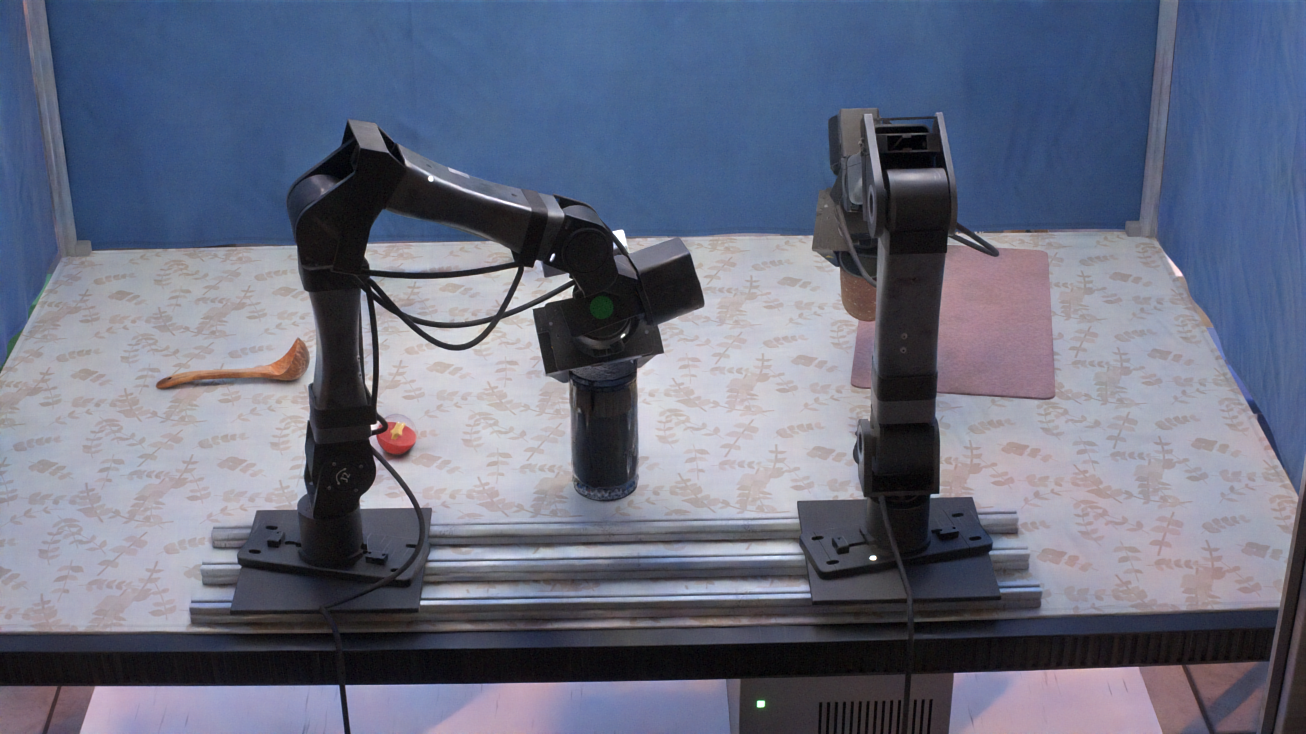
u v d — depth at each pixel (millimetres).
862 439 2072
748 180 2843
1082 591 2097
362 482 2050
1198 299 2667
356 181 1899
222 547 2191
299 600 2056
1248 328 2455
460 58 2746
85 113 2773
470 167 2820
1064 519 2219
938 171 1943
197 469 2335
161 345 2607
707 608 2069
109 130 2788
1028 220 2878
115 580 2137
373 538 2138
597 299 2052
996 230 2882
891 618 2062
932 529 2139
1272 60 2321
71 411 2458
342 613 2045
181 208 2840
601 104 2782
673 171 2829
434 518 2239
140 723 2860
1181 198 2735
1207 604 2071
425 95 2772
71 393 2498
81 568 2157
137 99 2765
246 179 2831
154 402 2475
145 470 2334
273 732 2843
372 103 2777
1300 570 1143
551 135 2797
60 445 2386
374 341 1981
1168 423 2398
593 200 2849
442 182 1937
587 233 1993
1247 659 2058
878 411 2046
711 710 2879
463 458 2351
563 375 2207
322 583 2083
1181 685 3289
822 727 2610
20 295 2644
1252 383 2448
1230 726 3190
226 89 2767
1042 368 2516
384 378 2521
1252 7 2397
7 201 2589
